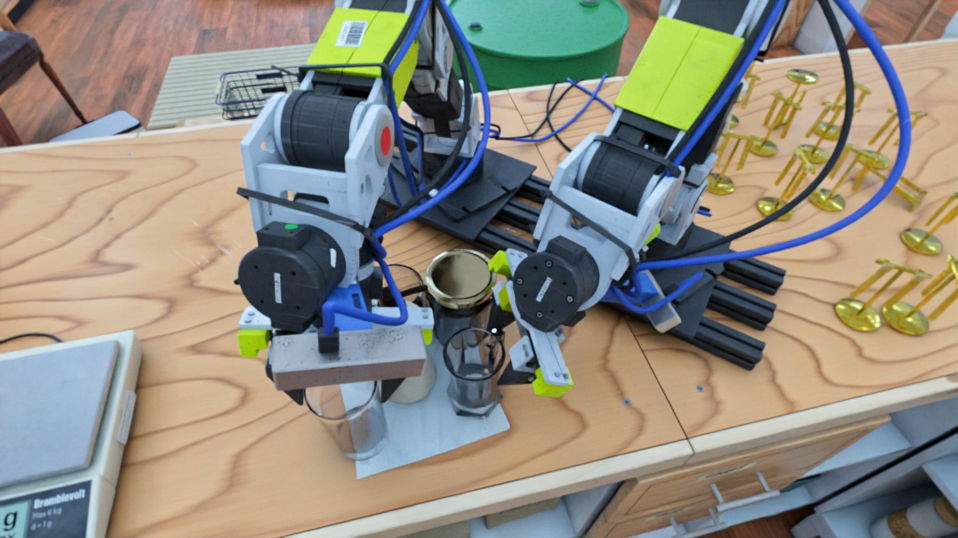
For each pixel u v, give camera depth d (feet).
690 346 2.103
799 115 3.270
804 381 2.000
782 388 1.979
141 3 12.254
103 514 1.590
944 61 3.773
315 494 1.704
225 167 2.865
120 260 2.393
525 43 4.694
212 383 1.973
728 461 1.969
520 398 1.942
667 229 2.038
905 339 2.135
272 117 1.104
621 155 1.247
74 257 2.403
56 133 8.654
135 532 1.622
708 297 2.123
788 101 2.764
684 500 2.391
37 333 2.103
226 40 11.000
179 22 11.574
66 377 1.766
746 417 1.898
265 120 1.080
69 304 2.220
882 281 2.346
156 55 10.523
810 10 10.515
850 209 2.674
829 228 1.080
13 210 2.615
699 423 1.881
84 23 11.498
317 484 1.725
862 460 3.179
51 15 11.764
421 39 1.379
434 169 2.254
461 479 1.740
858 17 1.069
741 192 2.758
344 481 1.732
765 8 1.120
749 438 1.847
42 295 2.251
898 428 3.306
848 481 3.790
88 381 1.756
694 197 1.826
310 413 1.894
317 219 1.107
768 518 4.696
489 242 2.376
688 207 1.852
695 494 2.339
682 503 2.445
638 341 2.118
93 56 10.472
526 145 3.028
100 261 2.388
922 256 2.453
